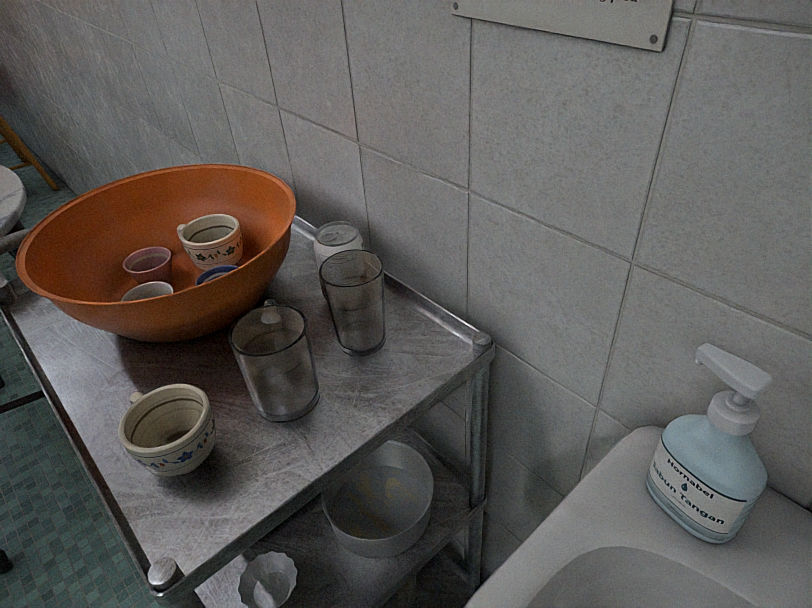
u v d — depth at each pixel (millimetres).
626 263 507
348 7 629
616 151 462
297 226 926
